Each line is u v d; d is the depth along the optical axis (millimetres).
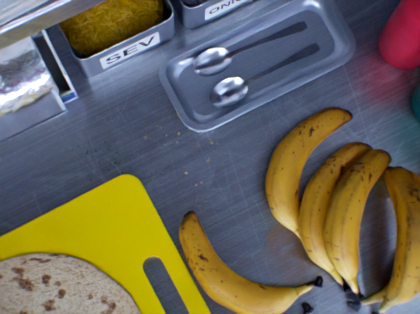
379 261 901
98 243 886
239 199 910
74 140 918
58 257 881
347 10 953
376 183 917
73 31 888
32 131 919
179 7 901
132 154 917
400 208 850
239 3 932
